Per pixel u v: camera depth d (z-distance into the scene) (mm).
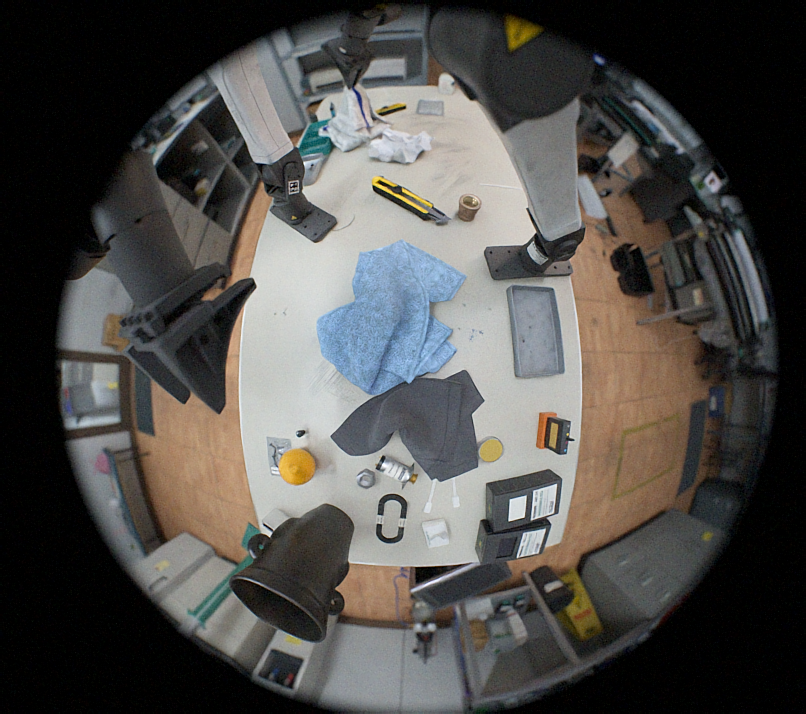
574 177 115
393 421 265
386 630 881
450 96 402
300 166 236
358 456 323
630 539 905
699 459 1082
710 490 827
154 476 1027
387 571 1034
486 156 373
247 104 99
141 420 1062
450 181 363
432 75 1435
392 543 306
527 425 329
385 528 314
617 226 1243
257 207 1215
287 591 114
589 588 776
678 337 1178
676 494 1057
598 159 1081
